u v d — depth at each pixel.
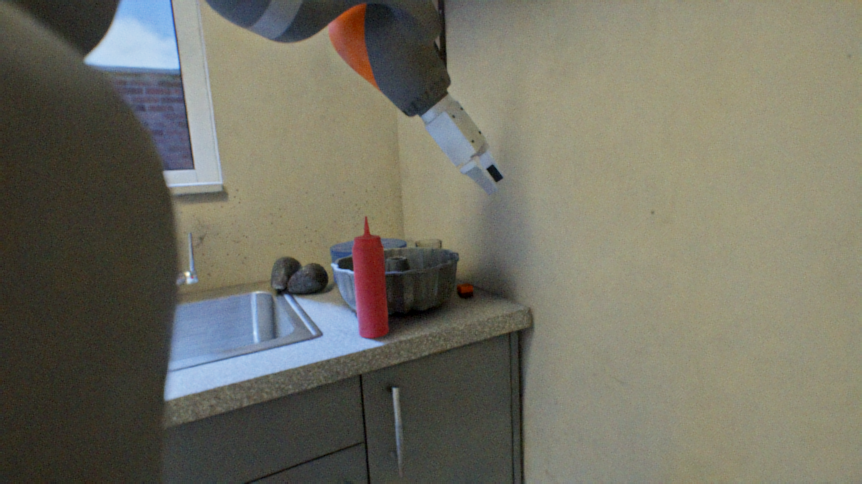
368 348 0.707
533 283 0.863
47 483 0.149
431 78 0.676
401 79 0.672
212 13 1.070
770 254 0.495
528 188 0.842
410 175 1.296
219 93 1.098
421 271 0.796
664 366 0.631
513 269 0.914
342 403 0.739
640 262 0.645
